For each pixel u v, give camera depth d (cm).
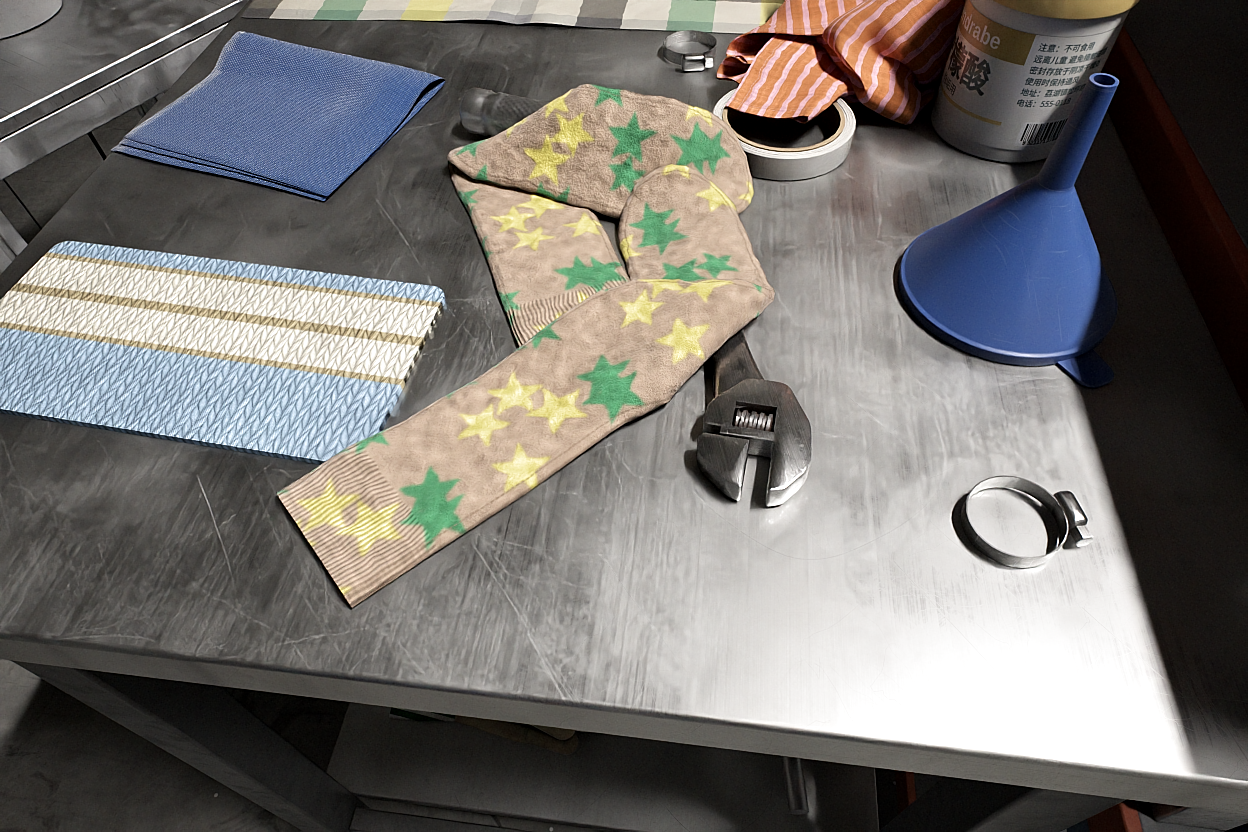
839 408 39.5
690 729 31.2
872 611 32.8
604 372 39.8
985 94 49.3
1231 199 47.3
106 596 34.2
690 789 89.0
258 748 68.1
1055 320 39.9
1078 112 35.5
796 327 43.1
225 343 42.9
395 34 65.1
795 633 32.3
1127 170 51.0
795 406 37.8
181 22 94.9
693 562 34.4
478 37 64.4
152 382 41.3
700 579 33.9
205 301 45.1
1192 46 58.5
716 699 30.7
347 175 52.3
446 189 51.8
